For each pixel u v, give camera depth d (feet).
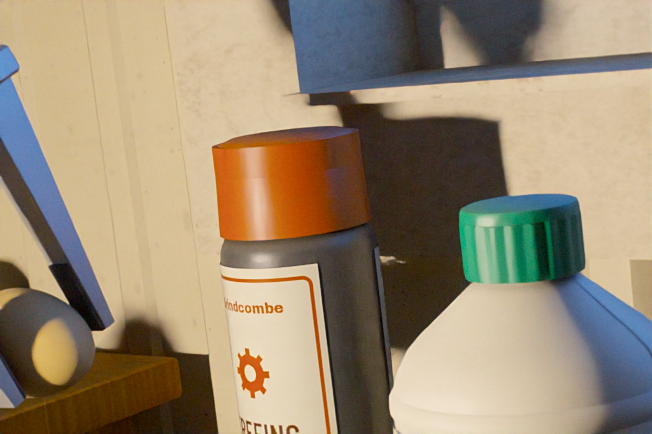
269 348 2.106
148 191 2.838
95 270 2.963
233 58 2.552
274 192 2.075
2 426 2.455
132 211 2.856
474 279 1.199
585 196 2.197
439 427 1.153
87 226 2.955
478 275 1.192
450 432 1.146
